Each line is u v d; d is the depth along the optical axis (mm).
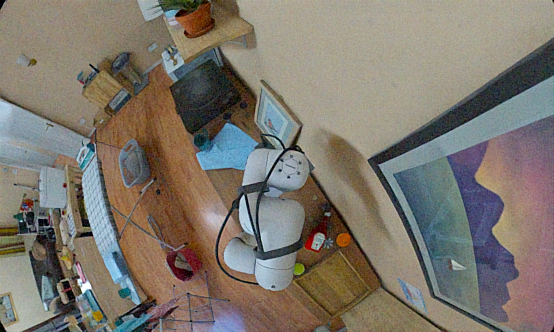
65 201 776
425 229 242
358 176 461
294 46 333
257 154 329
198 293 1353
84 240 834
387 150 264
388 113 233
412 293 405
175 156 1673
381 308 595
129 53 1364
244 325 1269
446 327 186
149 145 1704
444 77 102
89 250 837
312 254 804
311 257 800
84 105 1287
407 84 163
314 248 752
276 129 783
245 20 409
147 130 1748
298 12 230
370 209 493
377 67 192
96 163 723
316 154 677
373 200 446
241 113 961
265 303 1354
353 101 299
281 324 1282
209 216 1551
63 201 746
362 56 202
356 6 135
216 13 430
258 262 295
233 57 826
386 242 485
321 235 777
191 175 1632
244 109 855
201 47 379
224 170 893
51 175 642
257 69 645
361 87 254
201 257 1457
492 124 62
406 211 292
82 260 671
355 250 802
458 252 150
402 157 240
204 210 1562
